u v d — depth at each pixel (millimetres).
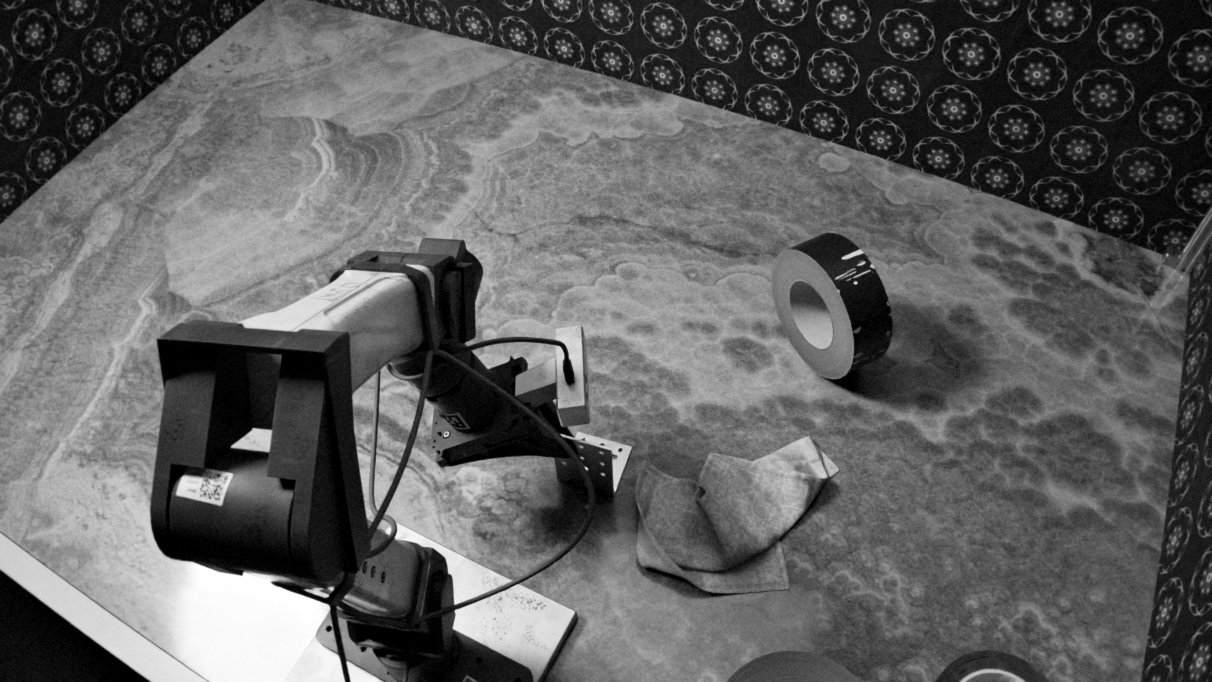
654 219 1097
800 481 852
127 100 1263
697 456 896
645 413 928
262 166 1179
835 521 849
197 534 409
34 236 1115
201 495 409
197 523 408
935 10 968
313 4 1431
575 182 1140
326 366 405
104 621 796
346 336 430
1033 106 997
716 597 806
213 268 1066
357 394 948
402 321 572
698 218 1097
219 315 1020
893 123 1112
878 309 851
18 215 1142
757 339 983
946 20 971
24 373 974
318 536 412
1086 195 1049
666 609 800
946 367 955
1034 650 764
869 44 1043
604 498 869
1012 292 1019
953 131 1077
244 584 817
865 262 855
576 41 1253
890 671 759
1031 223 1087
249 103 1269
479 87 1269
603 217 1101
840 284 842
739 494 856
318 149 1196
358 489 451
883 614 791
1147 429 901
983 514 848
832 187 1128
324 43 1356
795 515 844
